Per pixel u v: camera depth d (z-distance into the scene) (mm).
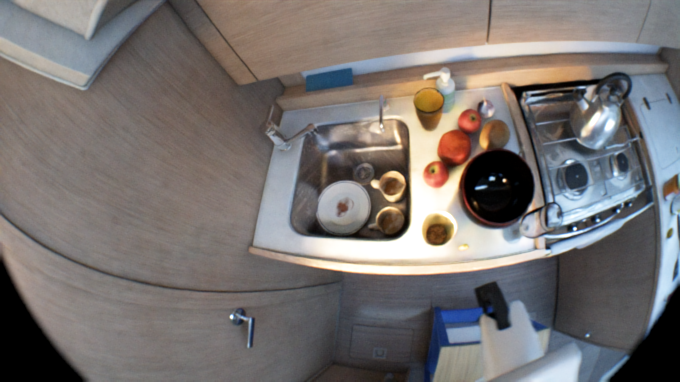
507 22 396
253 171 695
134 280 244
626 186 322
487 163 504
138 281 252
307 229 699
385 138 830
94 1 135
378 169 830
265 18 464
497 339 104
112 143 285
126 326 163
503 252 408
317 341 817
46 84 141
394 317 1002
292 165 747
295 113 876
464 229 479
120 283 206
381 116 652
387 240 539
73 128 202
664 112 260
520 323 106
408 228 540
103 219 230
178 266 363
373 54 530
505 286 881
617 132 421
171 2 413
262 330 533
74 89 205
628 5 210
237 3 431
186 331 295
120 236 255
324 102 830
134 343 151
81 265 141
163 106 415
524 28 395
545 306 673
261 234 636
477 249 439
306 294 828
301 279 834
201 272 418
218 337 370
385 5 420
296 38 508
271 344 540
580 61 544
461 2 385
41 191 110
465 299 933
